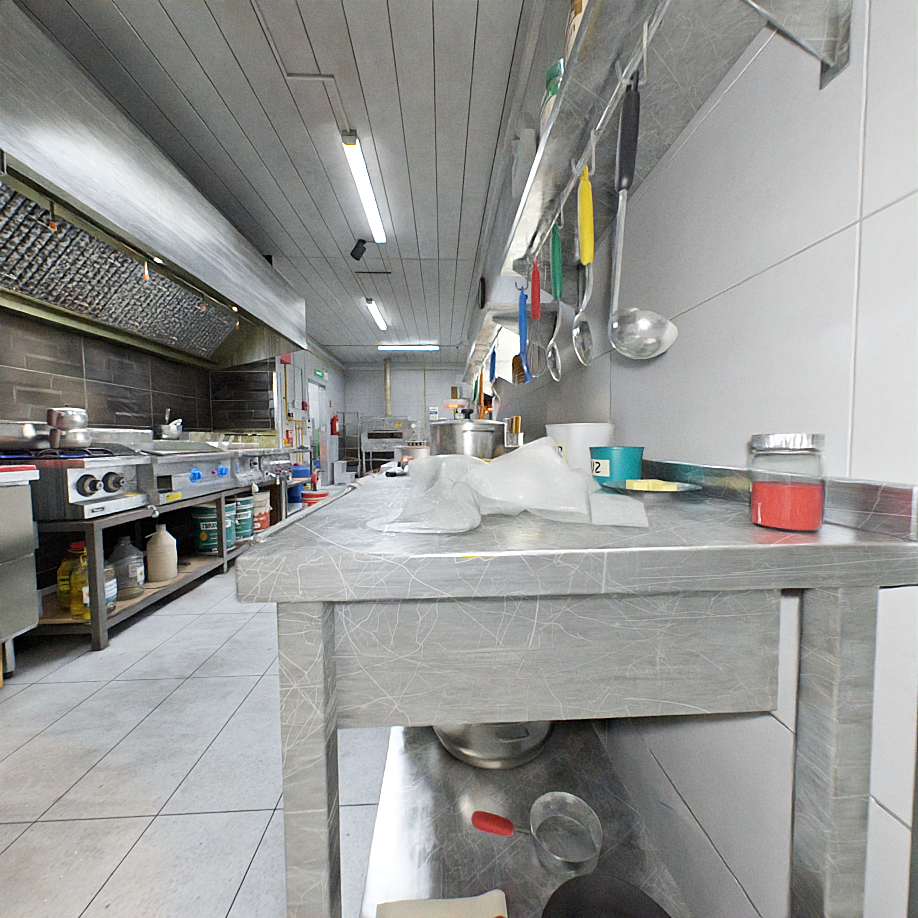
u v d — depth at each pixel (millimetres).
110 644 1861
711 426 632
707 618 398
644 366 838
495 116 2314
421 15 1759
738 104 567
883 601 387
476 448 1035
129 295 2617
